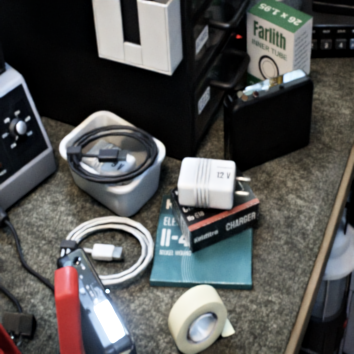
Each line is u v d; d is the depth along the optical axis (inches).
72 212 29.44
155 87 29.47
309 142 31.46
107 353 20.27
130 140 30.31
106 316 21.16
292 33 30.21
